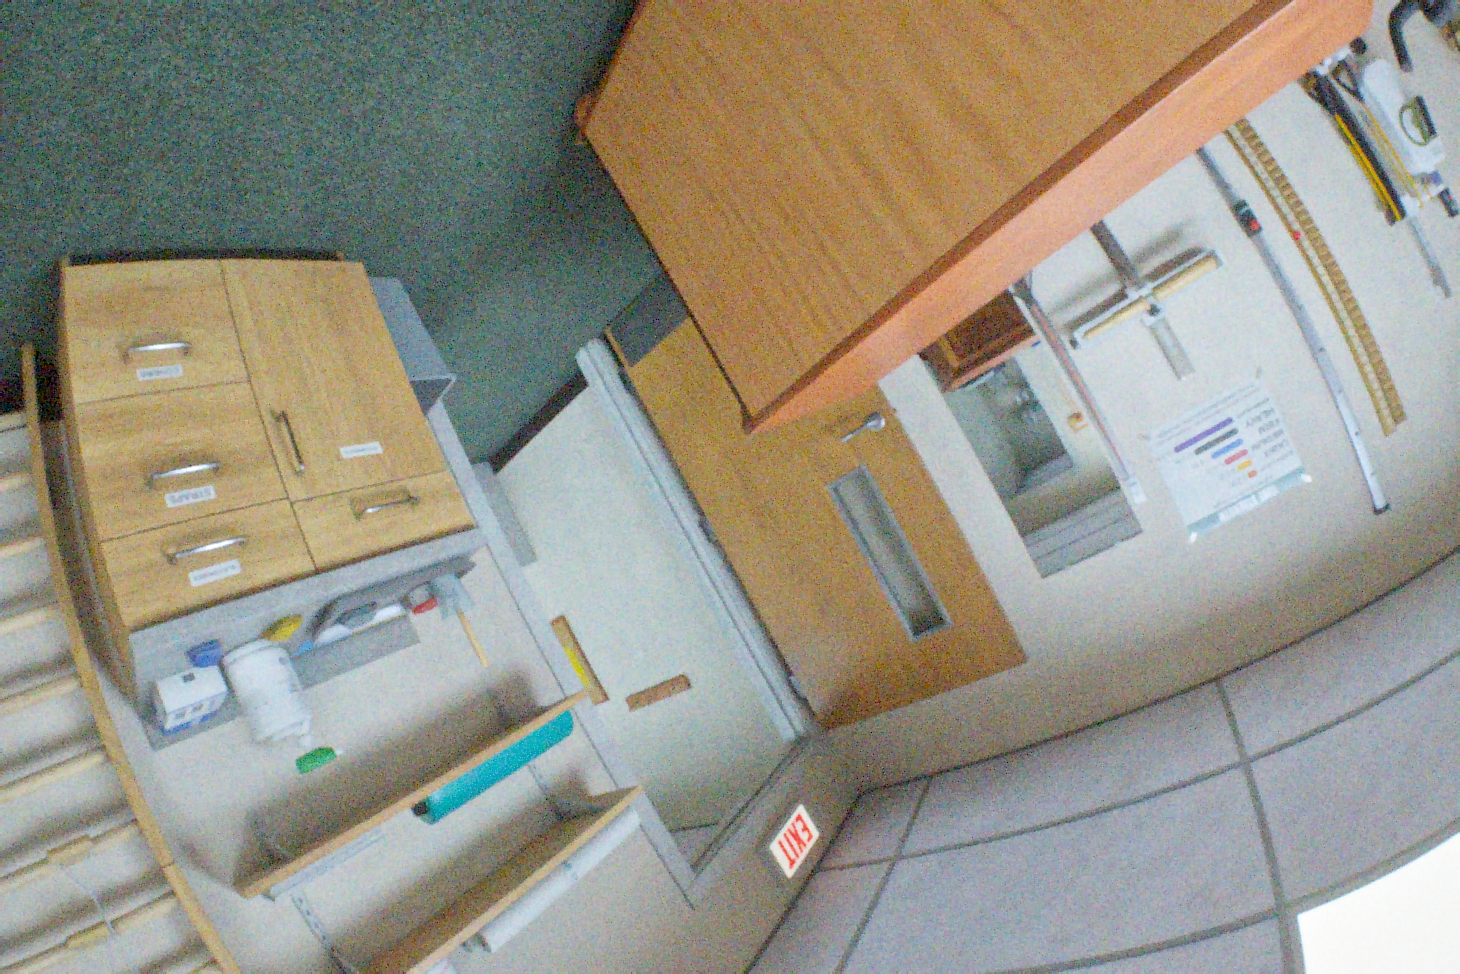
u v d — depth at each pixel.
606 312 2.582
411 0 0.871
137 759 0.906
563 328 2.512
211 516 0.878
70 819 0.727
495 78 1.173
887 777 2.611
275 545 0.952
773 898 2.023
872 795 2.612
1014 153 0.727
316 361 1.161
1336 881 0.796
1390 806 0.826
